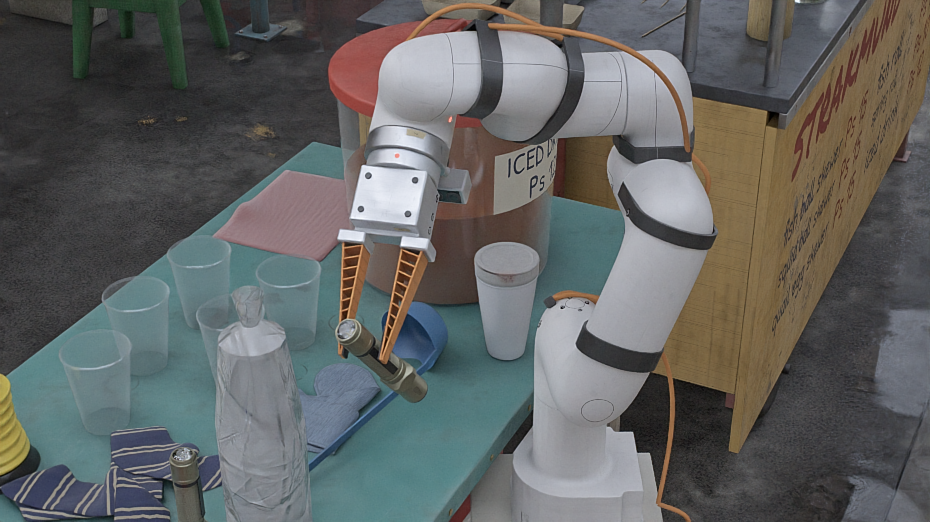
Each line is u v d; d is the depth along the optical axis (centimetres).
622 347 135.7
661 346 137.4
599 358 136.2
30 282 325.6
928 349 300.9
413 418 159.9
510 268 162.9
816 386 289.9
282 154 379.9
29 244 340.2
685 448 273.1
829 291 320.6
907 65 328.2
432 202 132.3
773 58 213.9
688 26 217.6
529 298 164.9
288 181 208.1
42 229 346.3
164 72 426.5
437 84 127.0
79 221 349.6
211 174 370.4
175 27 409.3
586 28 236.9
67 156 379.6
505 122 132.3
